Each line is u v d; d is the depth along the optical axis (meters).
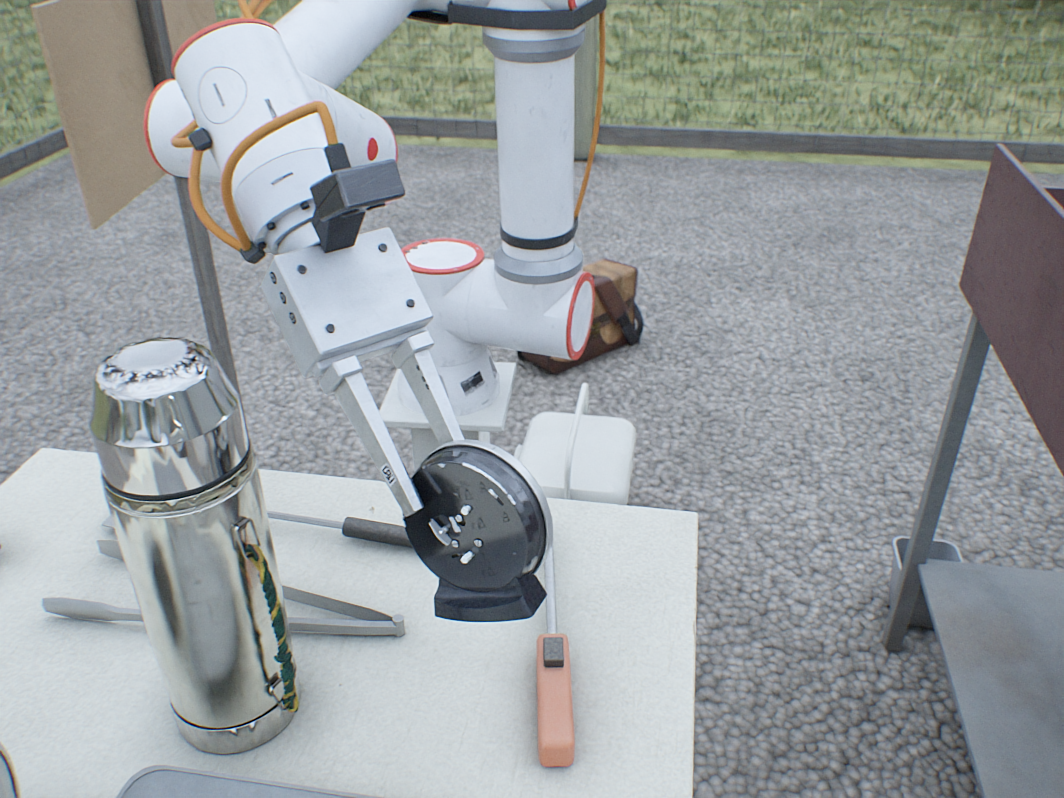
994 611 1.537
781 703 1.657
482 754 0.675
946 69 5.872
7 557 0.862
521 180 1.081
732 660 1.744
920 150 4.158
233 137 0.603
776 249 3.466
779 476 2.242
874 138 4.163
